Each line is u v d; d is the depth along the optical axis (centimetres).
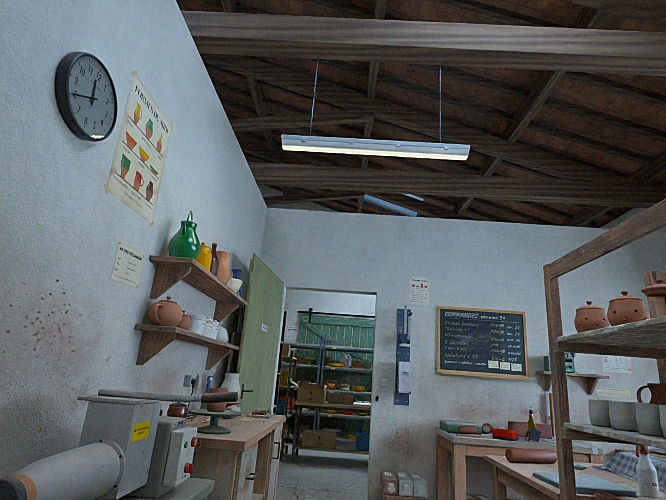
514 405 411.8
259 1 469.2
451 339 430.2
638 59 276.3
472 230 466.1
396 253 459.5
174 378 246.4
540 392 415.0
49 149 134.6
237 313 375.1
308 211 475.7
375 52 287.1
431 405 412.9
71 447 155.5
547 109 456.4
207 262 240.7
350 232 467.5
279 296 428.7
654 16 295.1
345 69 508.9
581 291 444.2
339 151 266.8
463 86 471.4
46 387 140.3
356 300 904.0
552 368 177.7
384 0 385.9
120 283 181.5
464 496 327.0
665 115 407.7
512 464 230.0
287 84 531.4
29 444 134.2
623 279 447.3
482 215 716.1
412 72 481.0
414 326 435.8
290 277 453.2
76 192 149.0
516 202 650.8
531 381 418.2
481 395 414.9
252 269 340.6
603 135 460.4
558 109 450.6
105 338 172.9
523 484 211.8
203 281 246.6
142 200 195.6
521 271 451.5
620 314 147.2
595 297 442.1
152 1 193.1
